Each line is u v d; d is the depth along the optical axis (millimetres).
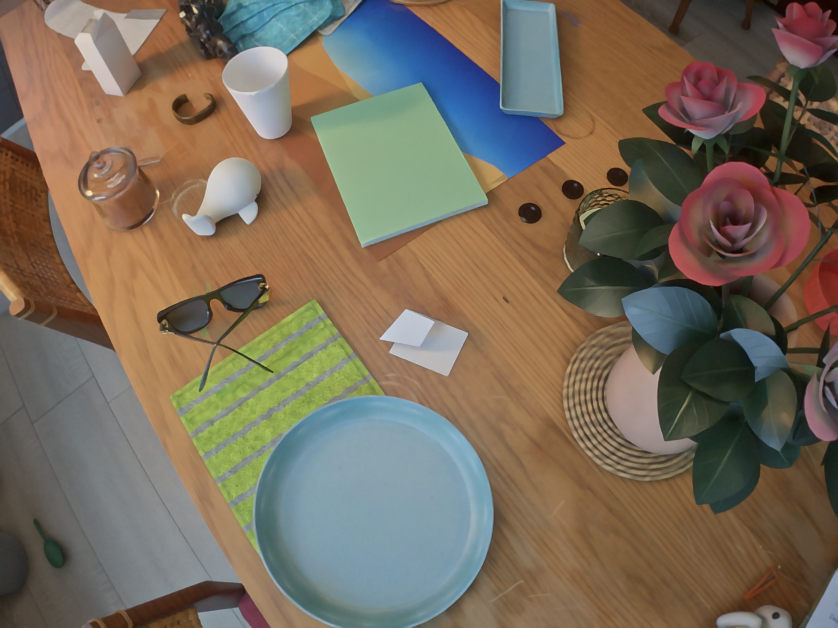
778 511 573
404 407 615
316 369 659
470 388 649
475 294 696
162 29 930
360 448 612
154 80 873
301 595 542
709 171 341
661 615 538
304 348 670
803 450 600
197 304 663
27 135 1865
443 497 593
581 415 624
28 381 1468
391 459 608
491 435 626
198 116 815
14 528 1295
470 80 838
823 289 681
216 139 810
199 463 621
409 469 604
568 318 679
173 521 1312
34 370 1482
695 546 566
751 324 311
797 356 648
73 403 1440
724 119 292
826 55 297
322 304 696
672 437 288
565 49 866
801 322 403
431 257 718
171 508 1326
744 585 543
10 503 1323
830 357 262
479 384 650
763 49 1934
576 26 890
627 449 606
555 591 556
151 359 673
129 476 1358
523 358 661
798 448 332
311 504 588
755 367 301
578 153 778
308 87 843
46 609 1210
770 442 287
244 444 625
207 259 727
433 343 670
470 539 574
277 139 804
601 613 544
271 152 795
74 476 1357
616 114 808
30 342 1518
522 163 771
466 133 795
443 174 754
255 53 732
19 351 1507
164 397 653
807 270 696
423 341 672
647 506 587
